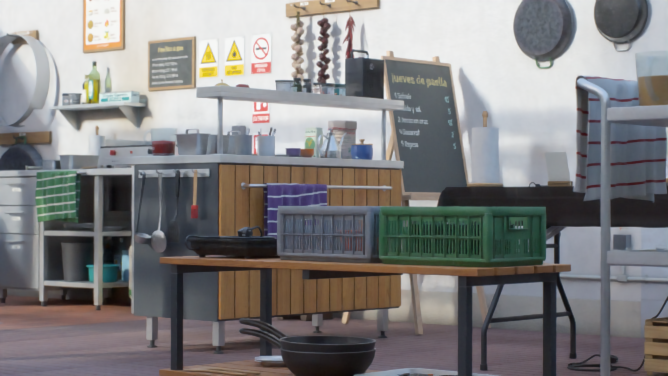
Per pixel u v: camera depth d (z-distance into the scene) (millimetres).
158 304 7165
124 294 10556
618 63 7982
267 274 5370
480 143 6338
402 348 7260
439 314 8743
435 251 4533
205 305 6955
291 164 7237
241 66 9817
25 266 10275
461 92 8656
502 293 8457
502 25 8472
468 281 4274
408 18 8915
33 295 11228
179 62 10187
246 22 9796
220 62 9951
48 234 10136
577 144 4061
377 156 9062
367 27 9122
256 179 7070
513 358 6796
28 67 11295
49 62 11131
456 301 8663
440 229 4419
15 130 11393
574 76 8160
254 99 7106
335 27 9291
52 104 11104
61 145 11031
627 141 4217
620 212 5831
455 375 4715
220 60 9951
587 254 8097
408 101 8284
